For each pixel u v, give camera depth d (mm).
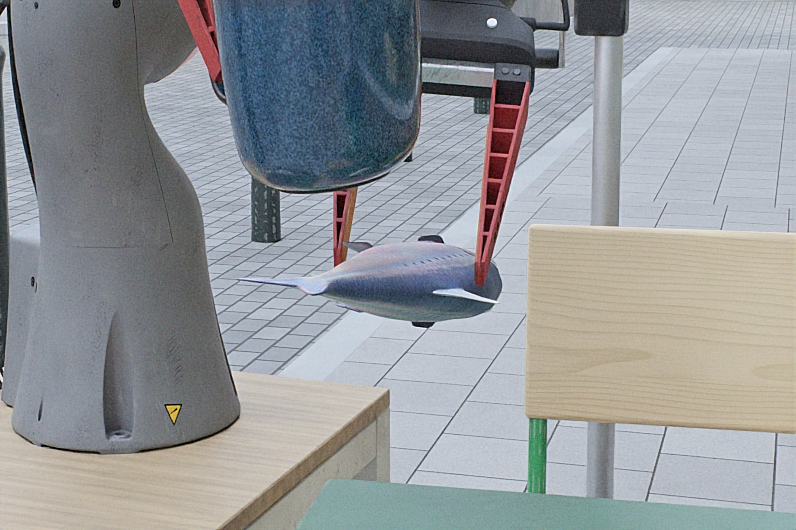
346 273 688
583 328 1667
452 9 858
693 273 1645
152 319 1524
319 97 659
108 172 1496
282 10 652
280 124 666
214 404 1564
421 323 802
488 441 4135
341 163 669
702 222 7173
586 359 1667
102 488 1414
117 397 1525
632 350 1658
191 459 1490
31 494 1400
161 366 1525
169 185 1535
